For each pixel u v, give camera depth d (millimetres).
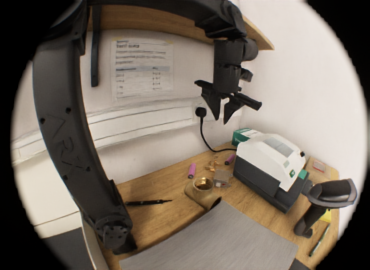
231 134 759
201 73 475
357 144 191
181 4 103
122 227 129
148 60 331
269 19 372
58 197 136
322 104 339
